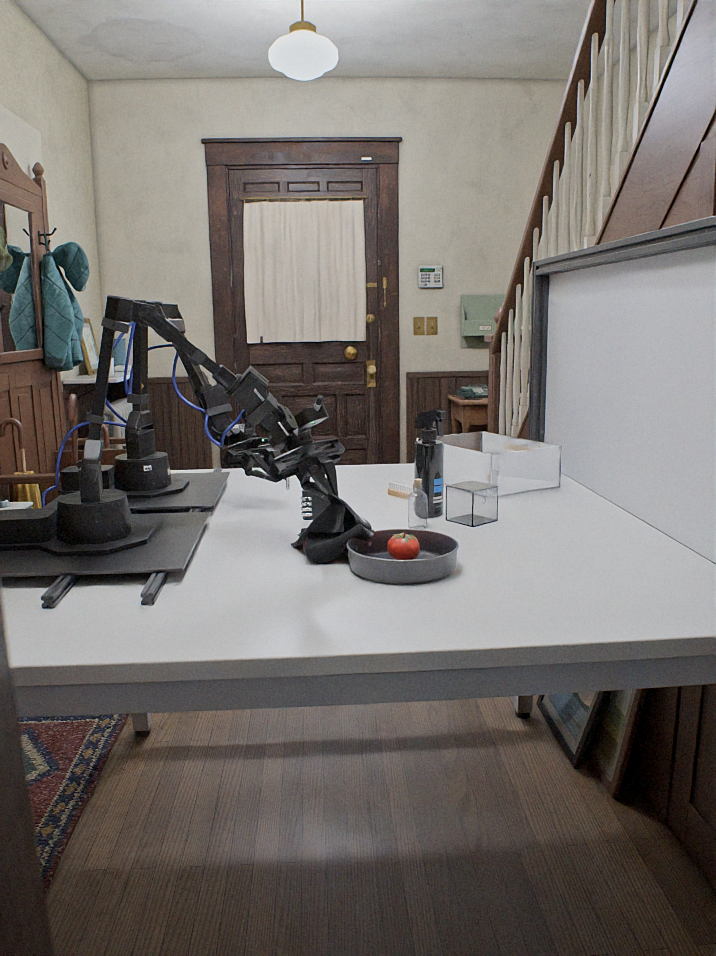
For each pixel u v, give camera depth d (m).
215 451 4.966
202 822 1.912
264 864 1.757
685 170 1.673
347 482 2.009
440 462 1.617
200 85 4.502
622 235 2.037
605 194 2.180
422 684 0.999
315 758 2.198
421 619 1.081
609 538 1.460
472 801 1.983
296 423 1.362
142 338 1.755
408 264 4.794
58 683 0.954
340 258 4.745
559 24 3.712
